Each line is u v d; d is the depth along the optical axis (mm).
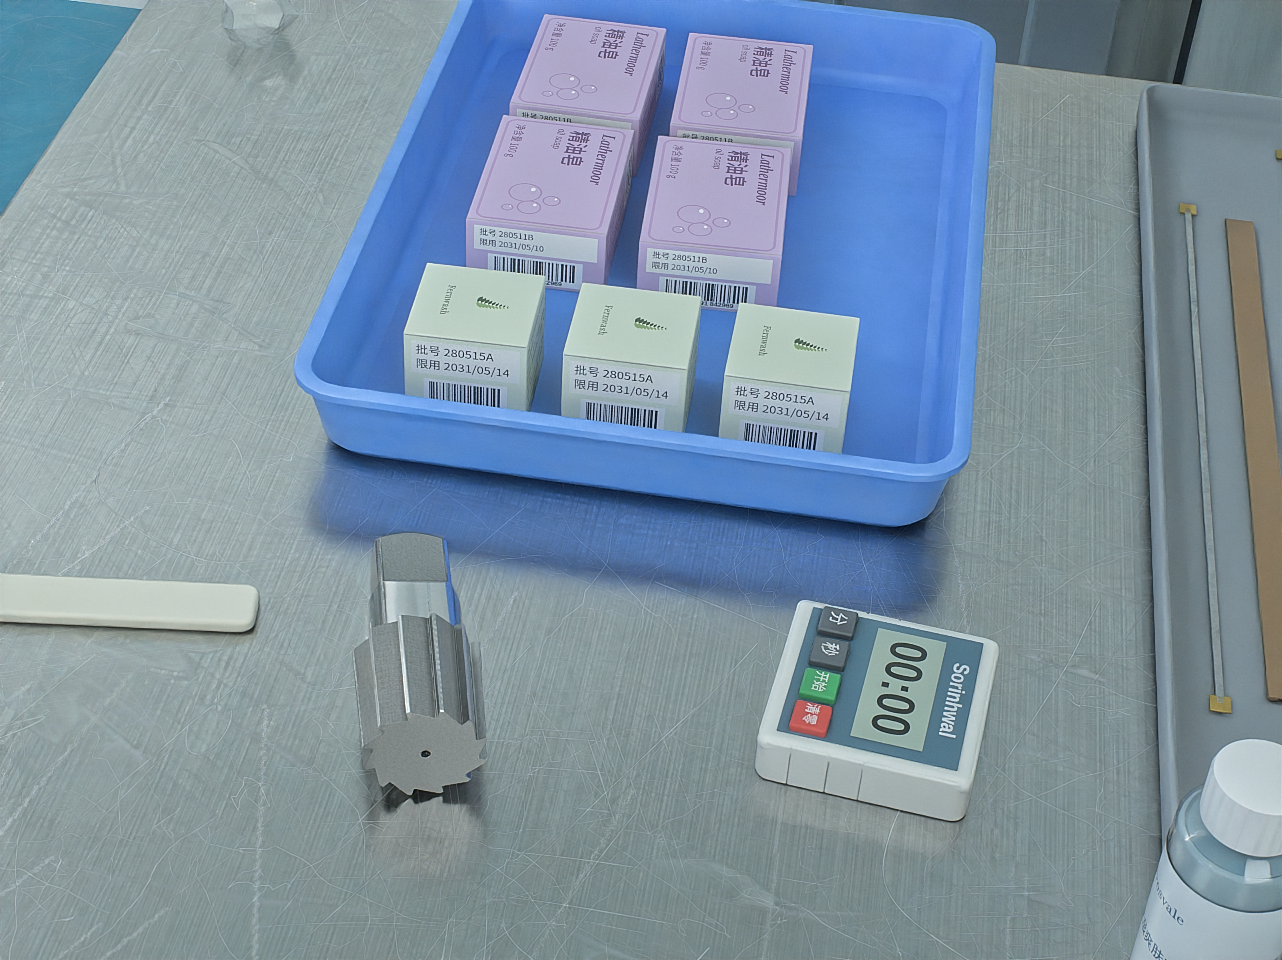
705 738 796
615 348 894
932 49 1137
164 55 1143
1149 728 811
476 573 856
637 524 883
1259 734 808
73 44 2633
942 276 1016
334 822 757
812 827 767
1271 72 1644
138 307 976
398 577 797
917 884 750
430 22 1184
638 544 874
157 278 993
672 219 986
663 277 981
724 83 1080
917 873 753
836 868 753
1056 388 966
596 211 988
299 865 742
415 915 729
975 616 852
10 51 2613
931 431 926
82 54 2617
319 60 1148
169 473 892
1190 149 1119
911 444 924
